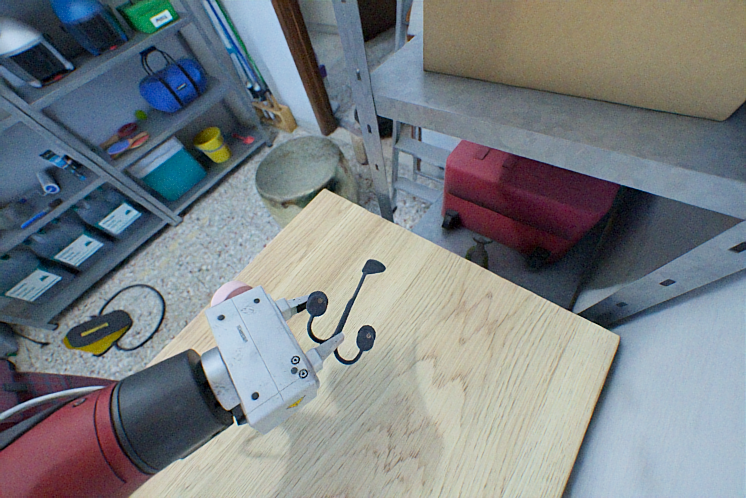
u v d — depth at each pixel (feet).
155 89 5.218
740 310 0.737
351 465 1.062
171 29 4.725
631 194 2.282
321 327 1.381
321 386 1.234
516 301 1.265
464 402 1.099
